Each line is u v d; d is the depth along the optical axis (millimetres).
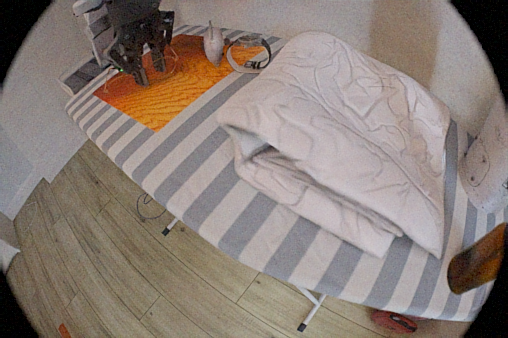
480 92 251
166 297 978
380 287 167
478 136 178
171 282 1020
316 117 190
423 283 160
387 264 178
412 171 201
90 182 1401
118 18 219
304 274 184
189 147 271
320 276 181
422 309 147
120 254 1107
